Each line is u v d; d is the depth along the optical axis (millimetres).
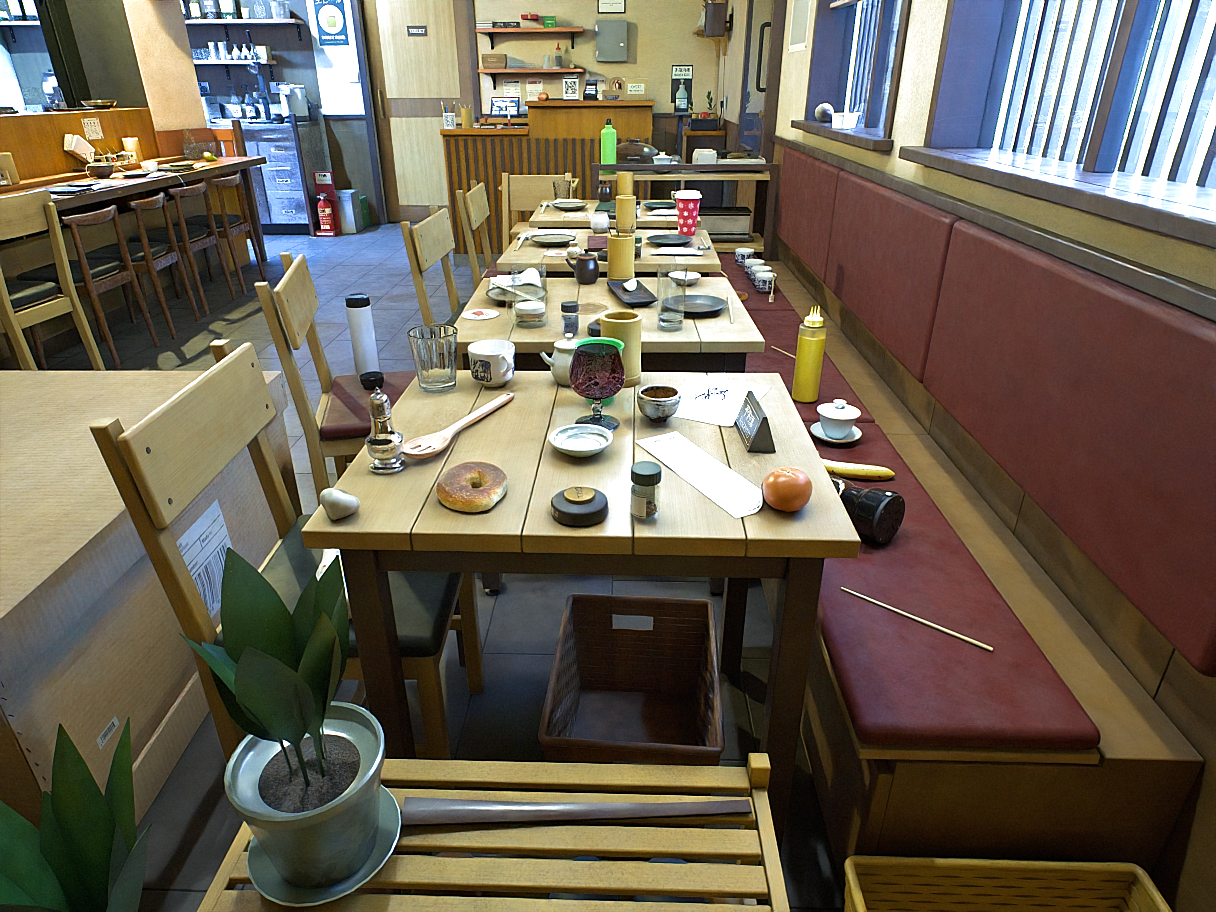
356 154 6970
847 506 1413
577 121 5131
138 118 4788
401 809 886
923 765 1024
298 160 6363
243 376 1320
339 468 2311
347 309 2074
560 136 5176
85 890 945
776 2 3750
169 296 4735
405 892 984
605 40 6430
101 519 1313
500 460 1138
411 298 4752
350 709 840
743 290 3109
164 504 1064
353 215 6748
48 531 1278
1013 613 1225
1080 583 1287
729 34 5903
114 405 1787
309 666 699
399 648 1131
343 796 733
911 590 1278
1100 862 1044
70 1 4645
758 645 1819
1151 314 1047
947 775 1031
